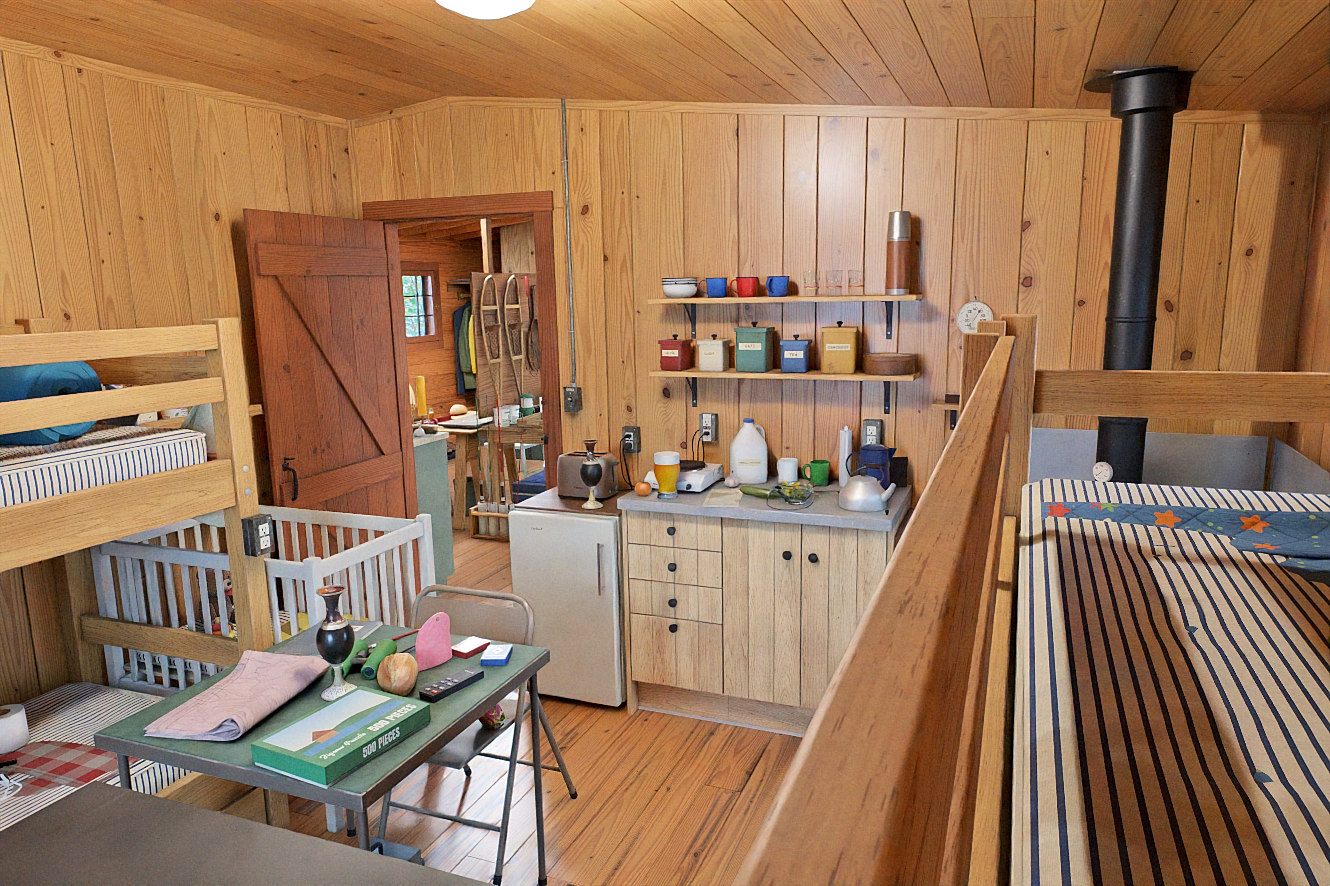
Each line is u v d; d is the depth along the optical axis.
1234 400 1.668
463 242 9.620
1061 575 1.164
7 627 2.883
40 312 2.925
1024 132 3.137
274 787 1.860
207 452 2.756
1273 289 2.949
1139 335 2.602
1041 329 3.227
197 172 3.438
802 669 3.247
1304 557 1.248
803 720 3.352
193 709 2.115
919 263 3.342
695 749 3.291
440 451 4.964
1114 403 1.743
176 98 3.343
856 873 0.135
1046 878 0.597
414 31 2.710
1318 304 2.750
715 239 3.620
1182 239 3.018
